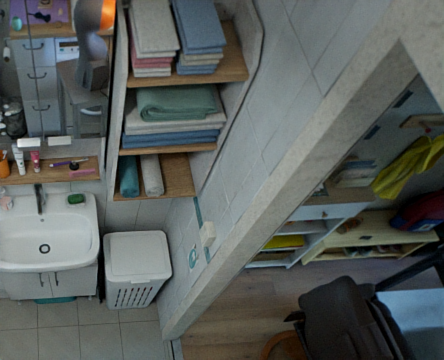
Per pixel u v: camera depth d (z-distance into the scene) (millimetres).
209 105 1150
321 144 843
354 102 738
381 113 769
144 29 992
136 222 2215
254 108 1092
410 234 2426
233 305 2576
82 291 2364
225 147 1308
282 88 947
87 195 1901
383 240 2411
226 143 1298
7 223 1888
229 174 1290
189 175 1592
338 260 2697
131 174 1517
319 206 1910
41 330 2525
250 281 2643
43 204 1877
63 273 2093
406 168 1960
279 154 979
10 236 1958
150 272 2034
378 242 2406
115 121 1215
